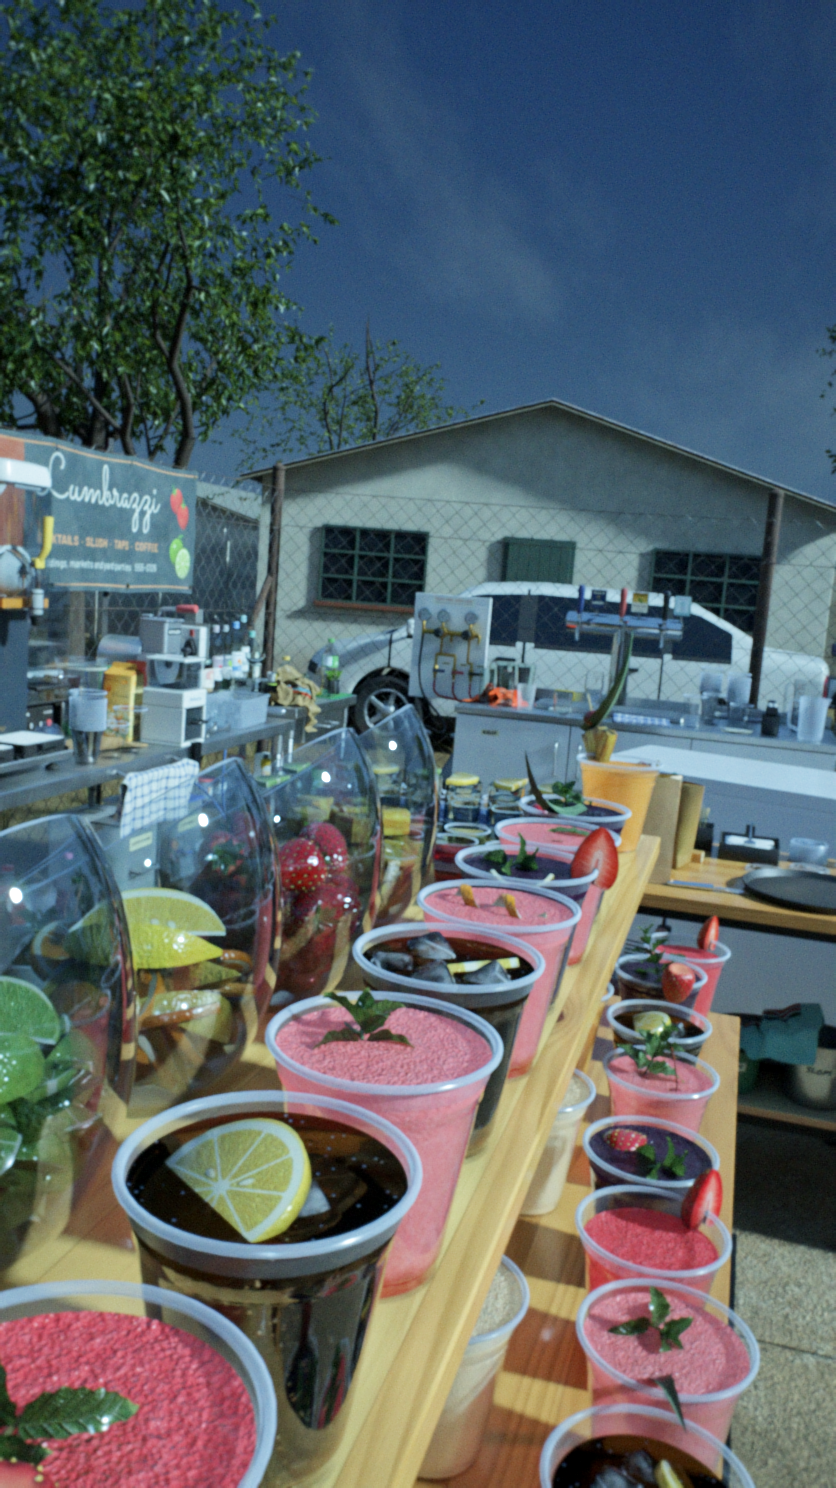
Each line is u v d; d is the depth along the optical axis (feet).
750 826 9.658
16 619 9.180
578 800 3.133
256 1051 2.132
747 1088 8.451
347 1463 1.164
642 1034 2.987
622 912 3.248
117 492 13.332
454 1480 1.983
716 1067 3.822
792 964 11.452
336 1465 1.160
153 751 10.577
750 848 9.304
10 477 8.558
